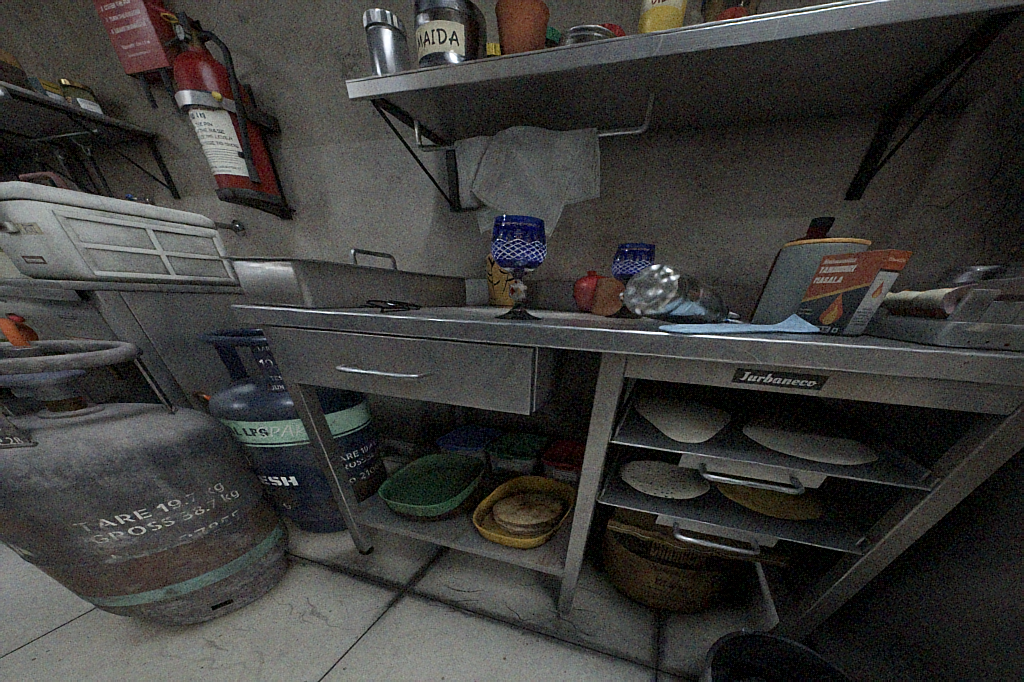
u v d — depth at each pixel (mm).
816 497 591
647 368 418
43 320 802
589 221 825
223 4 805
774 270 500
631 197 775
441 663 681
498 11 504
